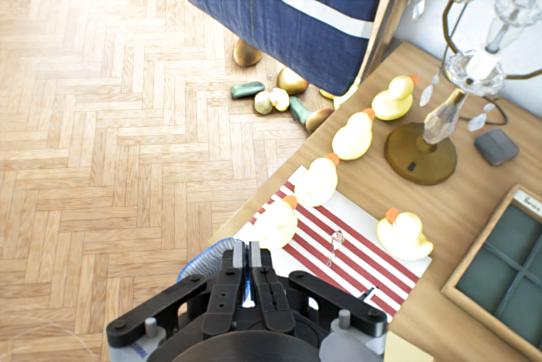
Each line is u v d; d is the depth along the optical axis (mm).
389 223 734
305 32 1029
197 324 196
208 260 302
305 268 733
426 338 693
